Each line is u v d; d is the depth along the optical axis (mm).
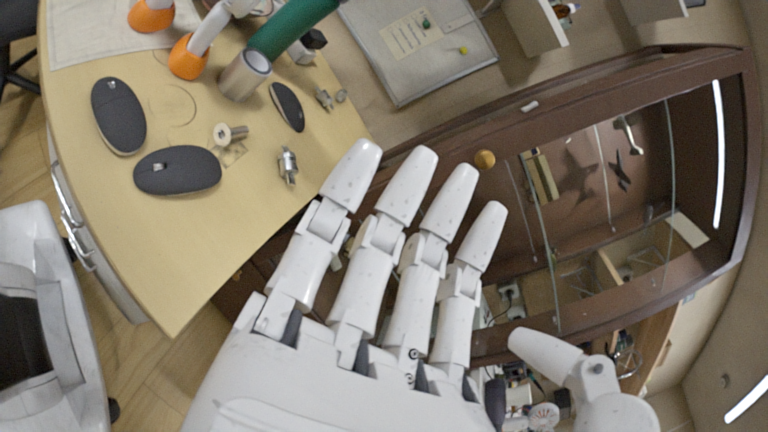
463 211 98
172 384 557
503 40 513
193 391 610
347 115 641
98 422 166
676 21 239
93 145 131
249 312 52
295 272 65
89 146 127
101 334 411
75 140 112
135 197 171
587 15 389
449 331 83
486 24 503
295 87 470
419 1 505
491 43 518
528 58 518
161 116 208
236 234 271
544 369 65
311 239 72
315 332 59
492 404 517
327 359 50
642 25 320
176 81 230
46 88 69
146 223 177
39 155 281
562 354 62
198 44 216
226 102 303
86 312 282
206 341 741
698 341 721
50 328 176
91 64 117
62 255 232
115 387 378
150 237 178
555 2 345
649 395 1107
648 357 677
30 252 150
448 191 97
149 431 399
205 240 233
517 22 425
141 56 180
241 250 271
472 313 90
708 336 672
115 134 144
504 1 409
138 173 170
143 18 157
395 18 545
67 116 100
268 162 352
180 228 210
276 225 331
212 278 227
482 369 613
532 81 547
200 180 226
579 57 464
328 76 622
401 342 71
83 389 188
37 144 268
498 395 533
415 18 534
